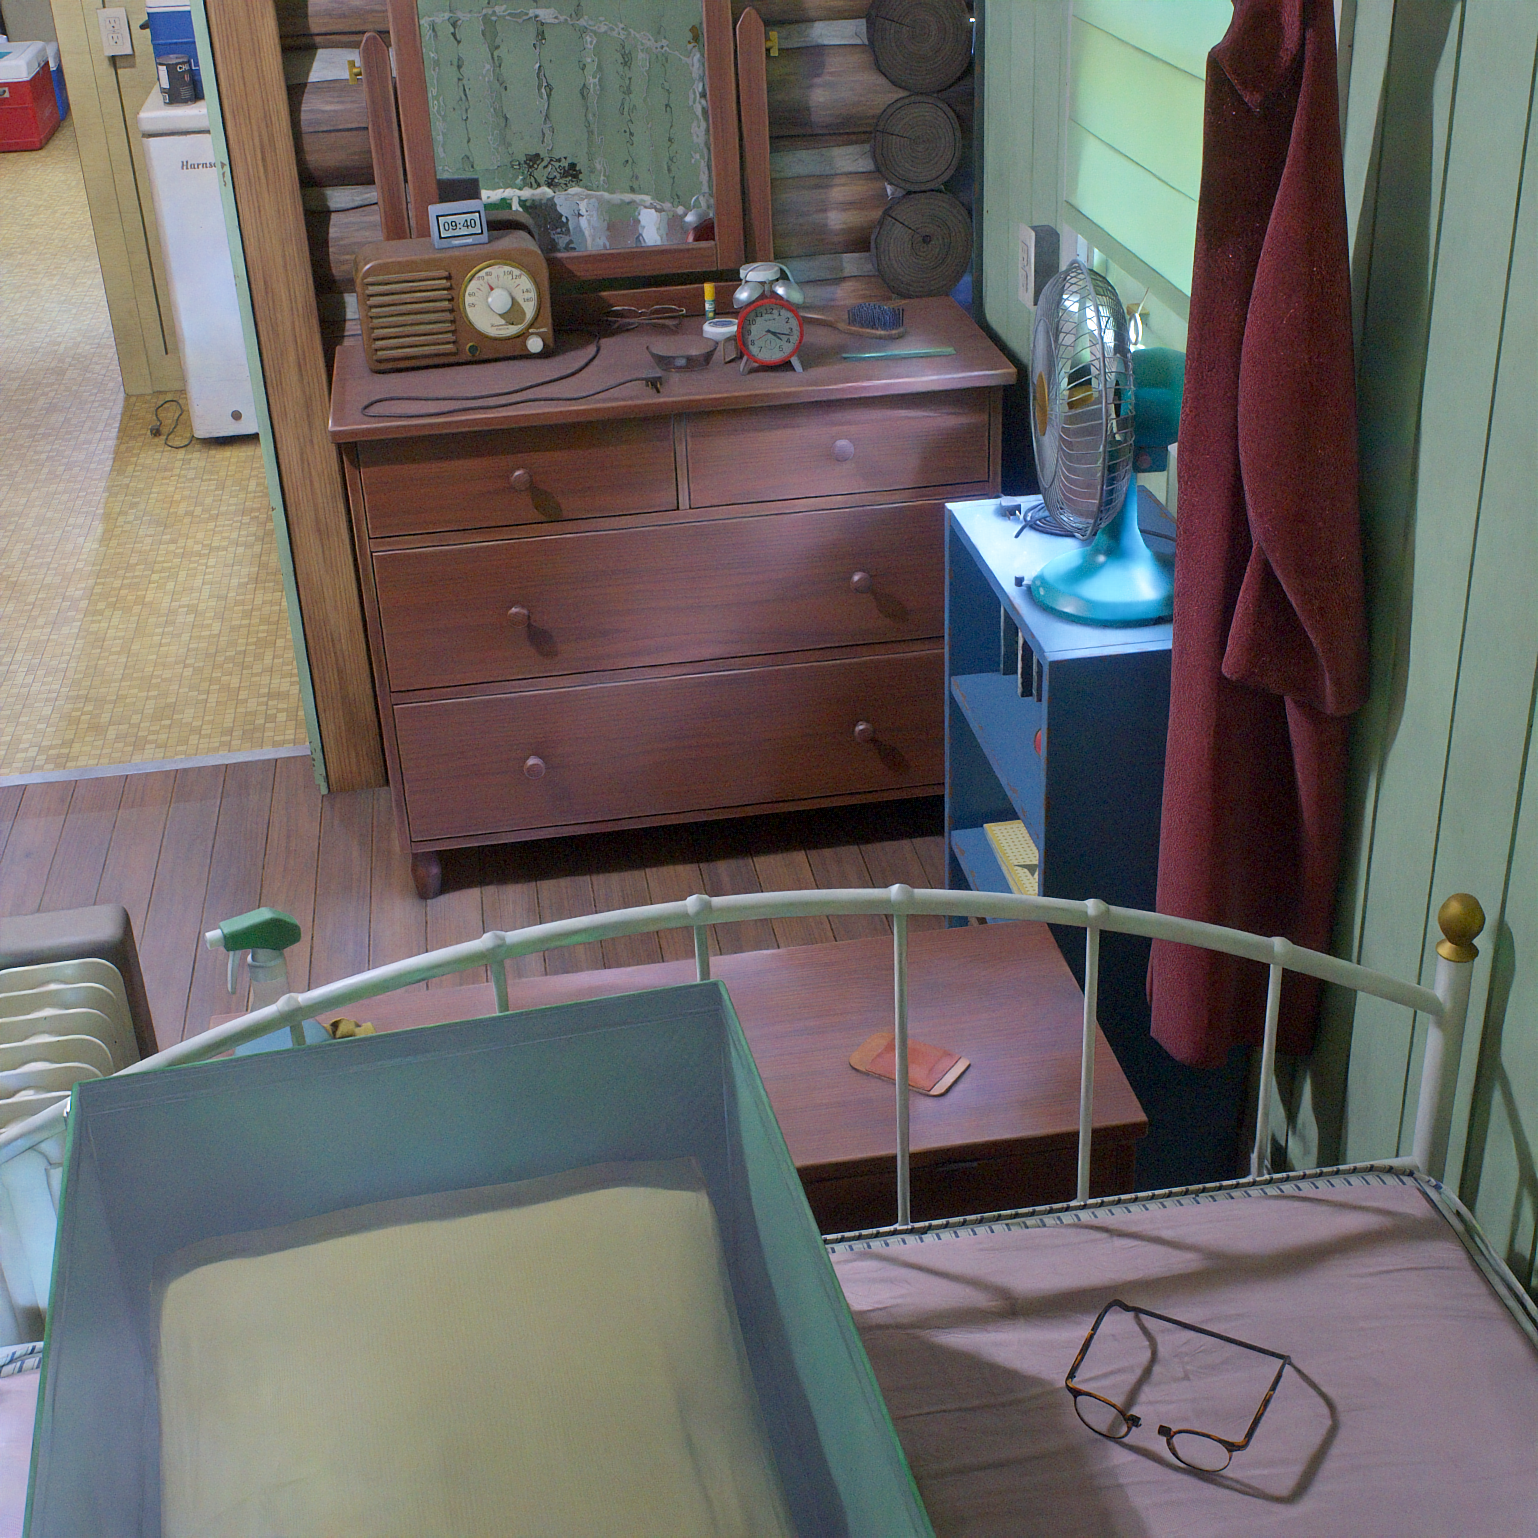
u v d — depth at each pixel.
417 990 3.162
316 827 3.626
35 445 5.537
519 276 3.161
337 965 3.233
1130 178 2.580
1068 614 2.369
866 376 3.082
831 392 3.057
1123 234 2.631
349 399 3.083
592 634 3.205
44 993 2.071
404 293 3.133
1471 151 1.775
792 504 3.161
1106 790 2.372
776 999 2.273
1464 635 1.892
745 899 1.740
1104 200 2.694
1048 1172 2.073
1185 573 2.095
